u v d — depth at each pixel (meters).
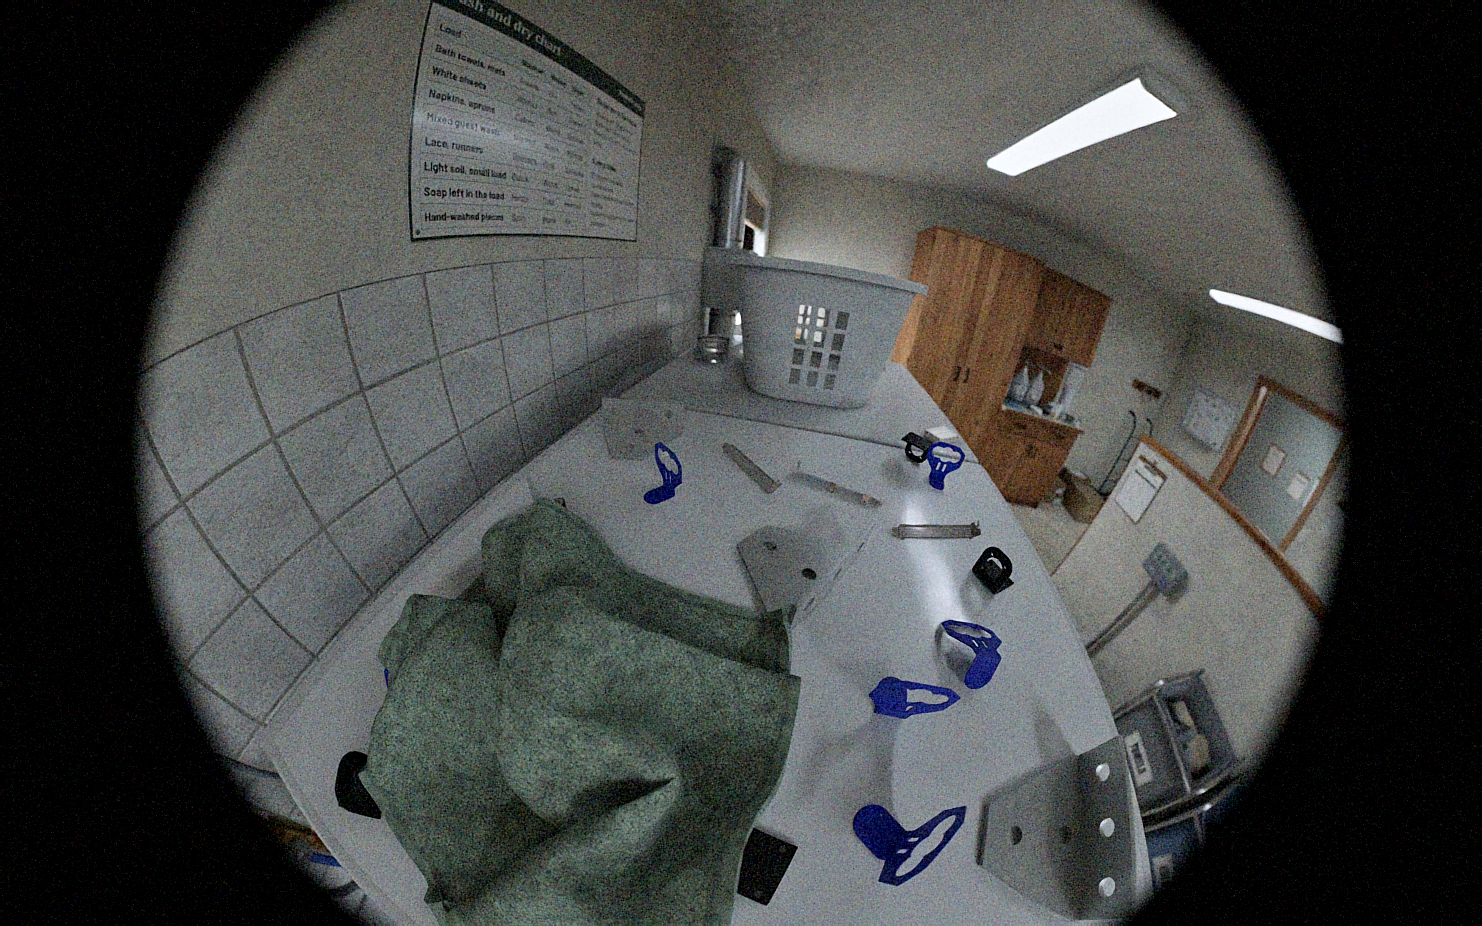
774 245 2.452
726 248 1.121
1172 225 0.671
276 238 0.085
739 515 0.358
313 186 0.097
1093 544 1.318
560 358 0.562
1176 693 0.450
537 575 0.205
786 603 0.259
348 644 0.141
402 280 0.236
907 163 1.602
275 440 0.130
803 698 0.194
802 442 0.514
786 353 0.605
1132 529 1.049
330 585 0.185
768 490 0.384
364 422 0.230
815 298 0.532
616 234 0.615
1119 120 0.353
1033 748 0.136
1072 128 0.538
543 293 0.474
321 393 0.174
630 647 0.165
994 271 1.757
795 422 0.580
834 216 2.232
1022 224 1.829
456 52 0.142
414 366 0.284
